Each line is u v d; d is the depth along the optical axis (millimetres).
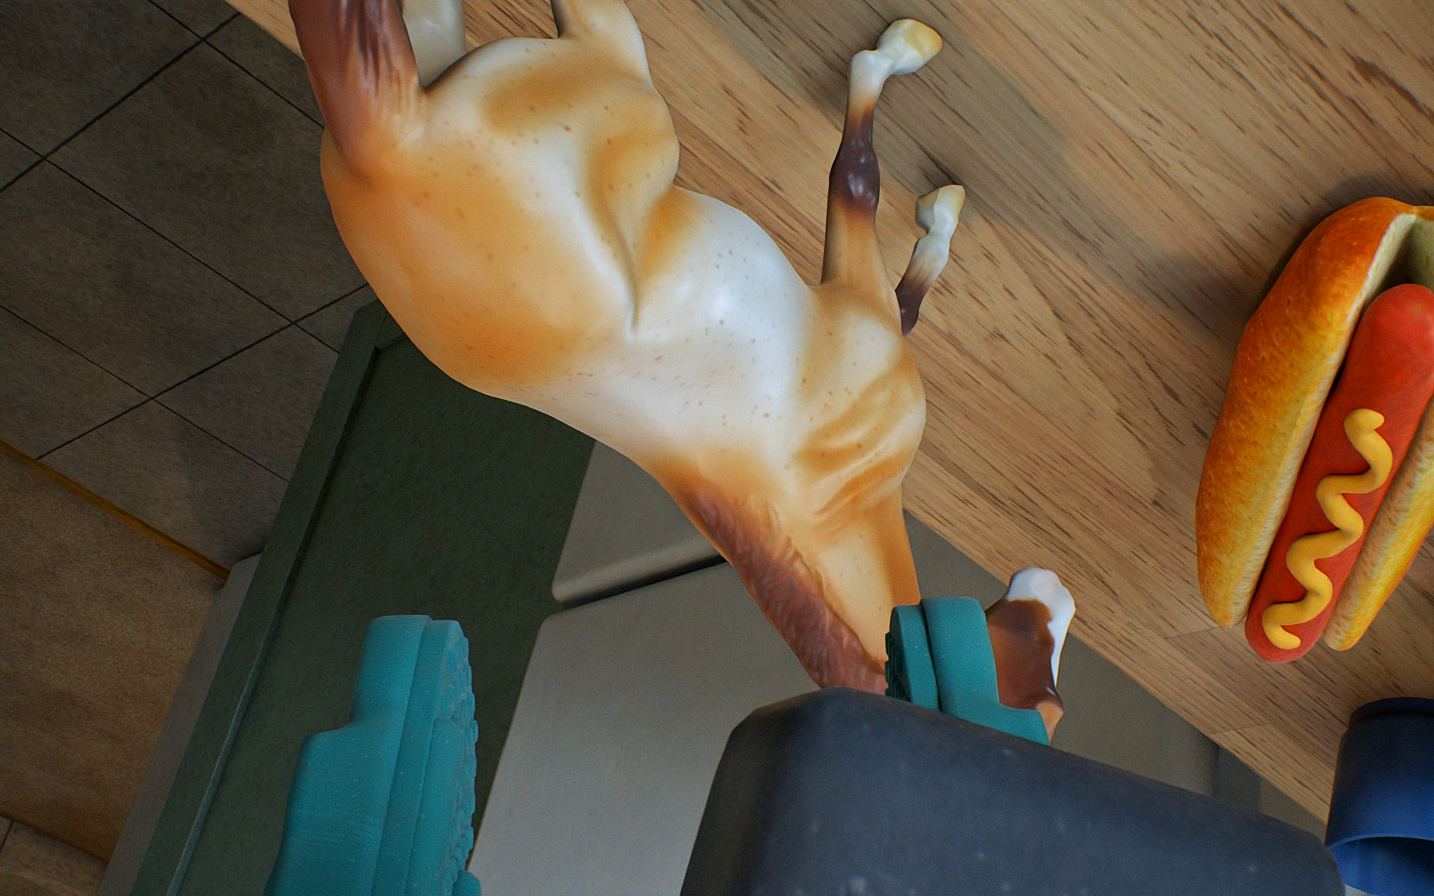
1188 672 651
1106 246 482
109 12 1942
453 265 330
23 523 2975
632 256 338
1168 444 545
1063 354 522
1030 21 426
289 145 2057
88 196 2215
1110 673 905
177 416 2595
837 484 374
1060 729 910
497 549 1560
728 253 353
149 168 2145
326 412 1922
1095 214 473
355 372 1922
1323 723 660
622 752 1144
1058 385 534
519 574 1516
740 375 361
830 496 374
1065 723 909
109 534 2942
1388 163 438
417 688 228
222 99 2017
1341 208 443
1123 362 519
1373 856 649
